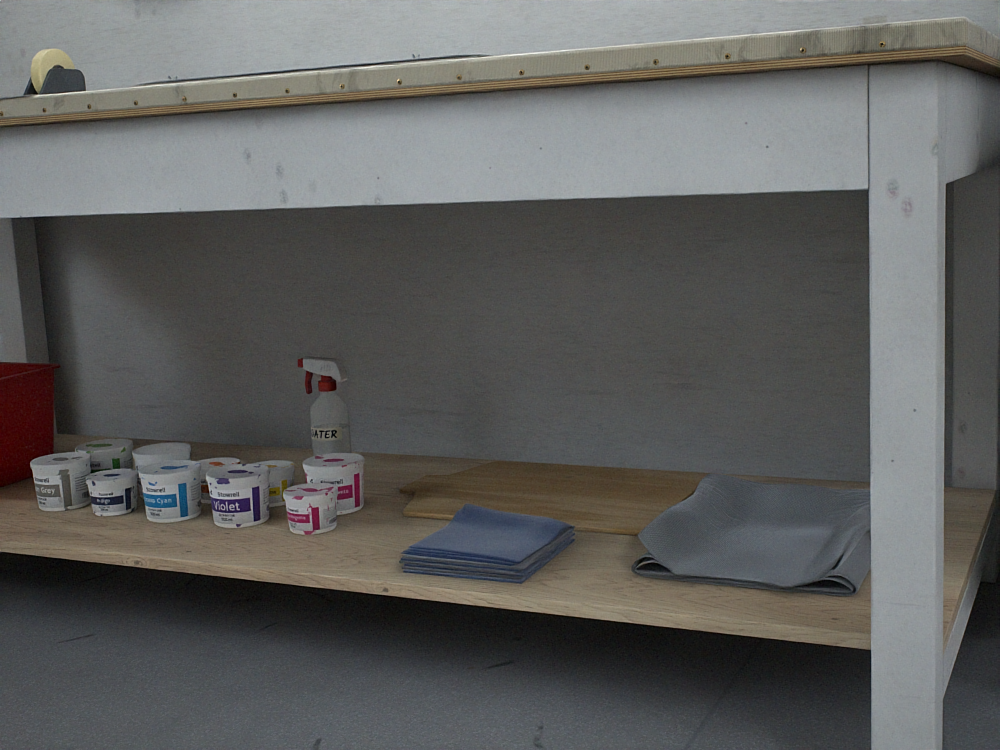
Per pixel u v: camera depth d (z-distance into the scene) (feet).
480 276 8.469
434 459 8.347
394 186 5.362
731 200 7.689
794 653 6.281
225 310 9.377
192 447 9.071
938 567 4.758
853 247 7.438
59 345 10.104
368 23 8.500
